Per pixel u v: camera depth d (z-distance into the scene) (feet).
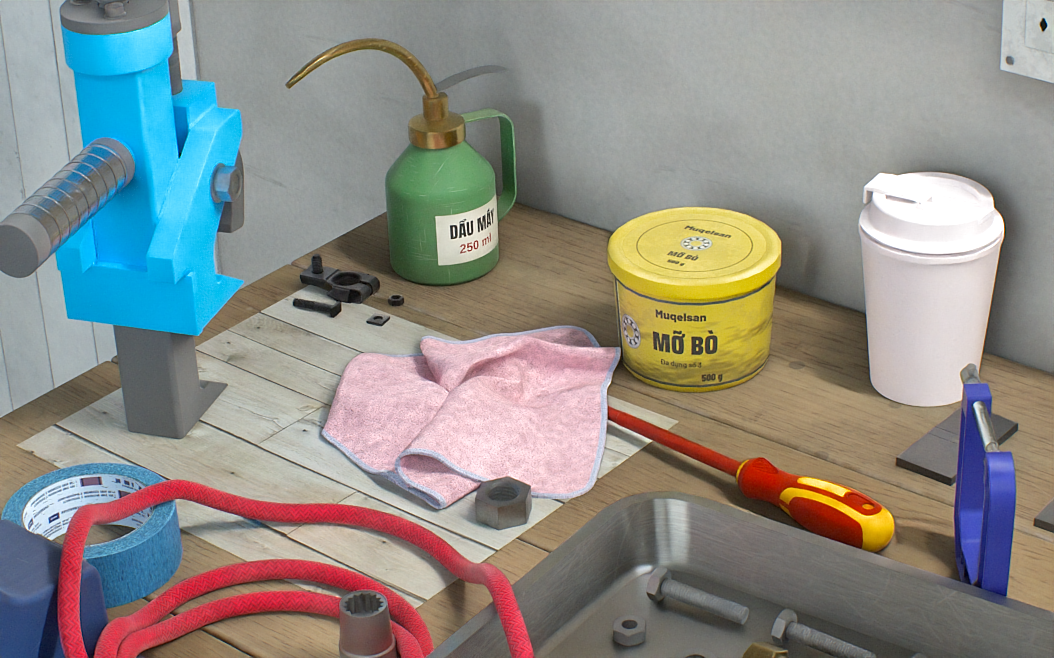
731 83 4.989
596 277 5.182
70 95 7.072
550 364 4.759
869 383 4.690
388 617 3.819
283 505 4.297
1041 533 4.154
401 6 5.590
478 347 4.894
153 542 4.092
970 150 4.628
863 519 4.072
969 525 4.038
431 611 4.040
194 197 4.389
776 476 4.240
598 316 5.013
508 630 3.717
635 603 4.024
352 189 5.979
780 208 5.033
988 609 3.755
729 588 4.050
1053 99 4.443
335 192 6.030
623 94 5.215
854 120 4.801
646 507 4.099
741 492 4.343
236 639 3.986
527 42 5.353
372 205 5.950
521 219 5.473
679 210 4.852
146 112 4.275
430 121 5.090
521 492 4.281
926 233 4.398
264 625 4.022
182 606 4.084
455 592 4.091
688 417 4.605
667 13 5.033
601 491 4.372
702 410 4.628
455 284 5.181
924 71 4.630
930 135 4.683
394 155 5.818
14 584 3.737
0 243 3.985
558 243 5.347
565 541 3.990
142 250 4.411
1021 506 4.240
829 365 4.767
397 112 5.748
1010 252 4.658
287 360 4.894
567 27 5.250
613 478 4.412
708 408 4.633
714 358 4.647
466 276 5.171
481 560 4.176
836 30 4.741
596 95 5.272
